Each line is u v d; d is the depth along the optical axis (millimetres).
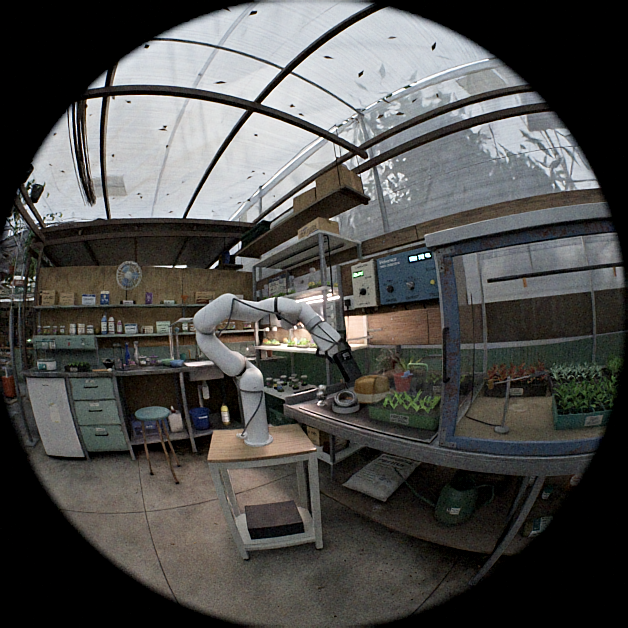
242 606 345
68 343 1475
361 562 669
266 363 2575
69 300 1534
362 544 811
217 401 2796
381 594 412
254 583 522
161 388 2355
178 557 580
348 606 367
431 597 293
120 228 2200
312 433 1849
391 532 866
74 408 1207
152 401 2255
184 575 457
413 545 709
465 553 497
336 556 739
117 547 429
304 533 832
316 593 473
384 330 1759
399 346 1718
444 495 714
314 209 1855
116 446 1413
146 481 1235
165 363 2054
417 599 313
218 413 2678
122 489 1010
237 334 3072
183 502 1115
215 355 876
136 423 1696
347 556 730
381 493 984
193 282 2731
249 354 3092
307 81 1343
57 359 1449
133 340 2195
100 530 478
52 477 616
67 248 1976
